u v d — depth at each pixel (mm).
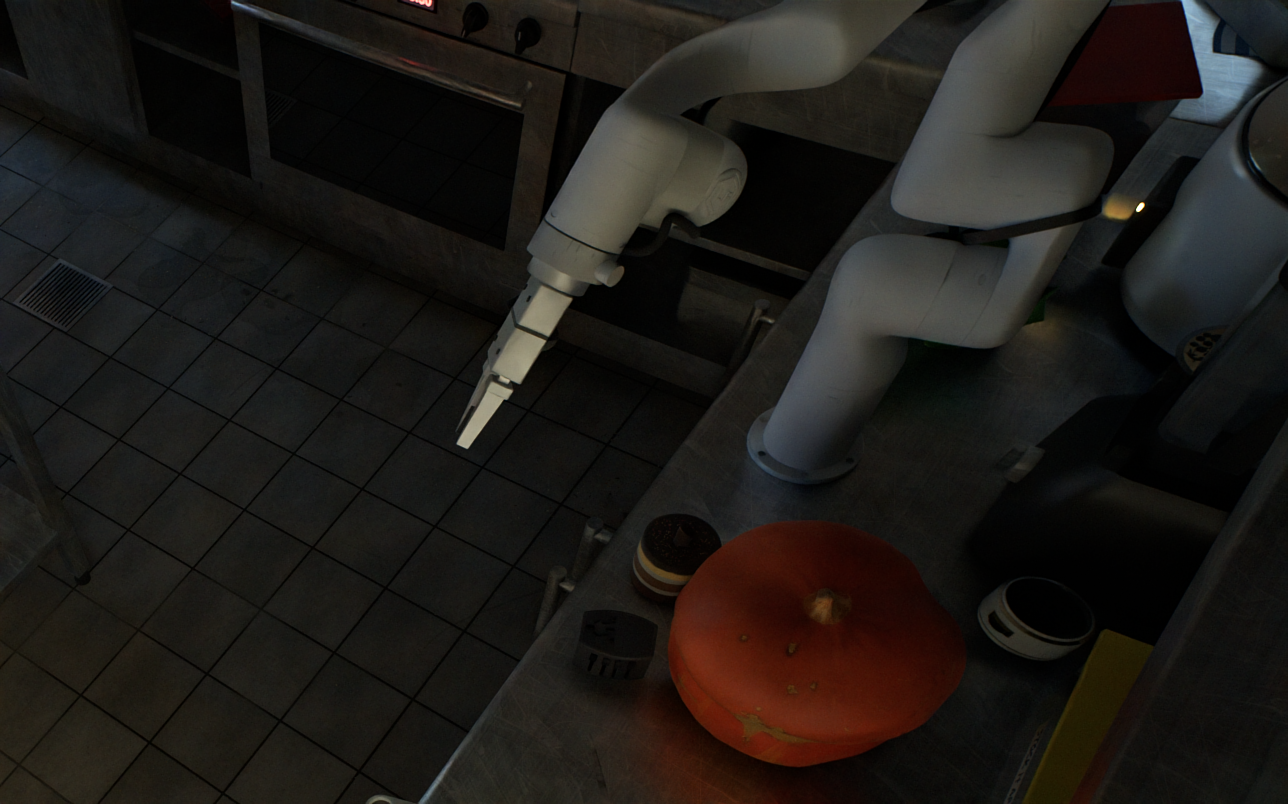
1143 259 1438
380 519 2555
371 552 2513
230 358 2864
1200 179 1363
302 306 2923
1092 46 1509
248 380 2819
